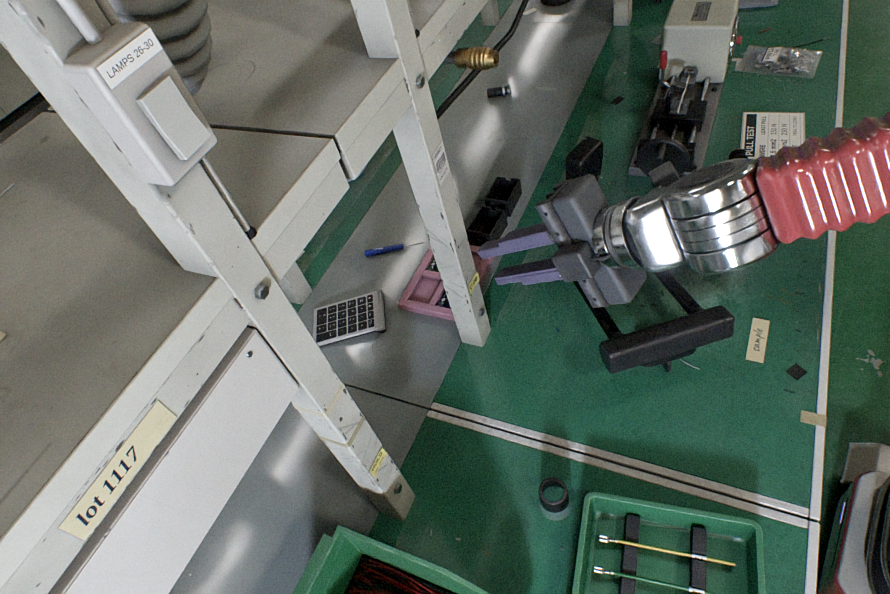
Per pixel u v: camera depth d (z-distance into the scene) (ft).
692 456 2.568
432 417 2.958
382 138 1.937
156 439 1.326
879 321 5.642
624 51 4.782
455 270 2.728
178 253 1.390
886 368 5.331
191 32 1.568
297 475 2.902
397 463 2.835
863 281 5.960
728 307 3.020
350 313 3.465
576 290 3.293
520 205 3.847
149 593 1.378
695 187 1.530
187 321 1.343
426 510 2.653
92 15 1.026
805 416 2.578
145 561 1.350
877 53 8.272
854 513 3.977
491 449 2.780
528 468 2.683
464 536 2.544
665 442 2.632
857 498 4.033
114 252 1.558
